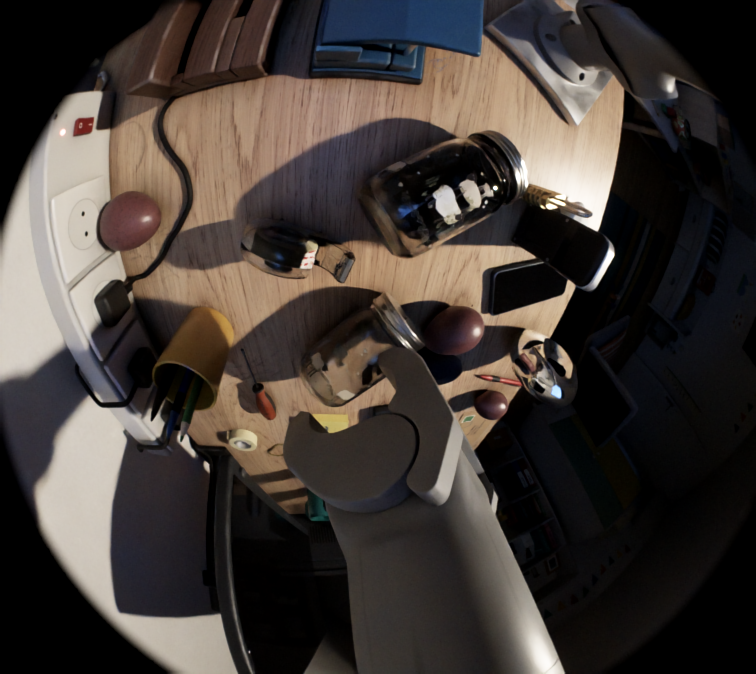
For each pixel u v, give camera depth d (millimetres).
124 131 82
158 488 245
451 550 56
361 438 101
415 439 87
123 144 91
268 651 76
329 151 181
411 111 169
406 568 52
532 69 131
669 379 1978
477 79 150
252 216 200
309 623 230
